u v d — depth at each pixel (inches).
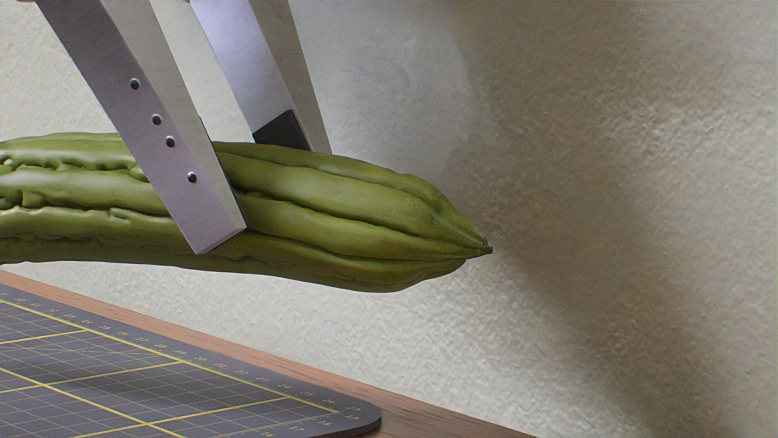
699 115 22.13
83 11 20.74
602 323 23.44
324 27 26.44
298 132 22.28
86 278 30.92
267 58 22.50
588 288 23.54
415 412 23.54
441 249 20.69
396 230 20.70
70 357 24.98
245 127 27.81
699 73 22.08
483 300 24.80
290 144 22.34
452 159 24.96
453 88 24.83
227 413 22.79
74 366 24.56
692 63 22.13
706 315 22.32
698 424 22.55
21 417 22.32
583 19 23.21
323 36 26.47
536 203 24.01
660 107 22.51
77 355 25.09
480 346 24.91
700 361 22.44
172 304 29.40
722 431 22.31
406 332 25.85
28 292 28.46
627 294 23.12
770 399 21.80
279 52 22.60
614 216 23.15
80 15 20.77
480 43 24.42
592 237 23.42
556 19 23.50
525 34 23.88
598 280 23.42
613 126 23.03
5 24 31.87
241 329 28.29
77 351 25.29
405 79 25.43
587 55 23.21
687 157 22.31
